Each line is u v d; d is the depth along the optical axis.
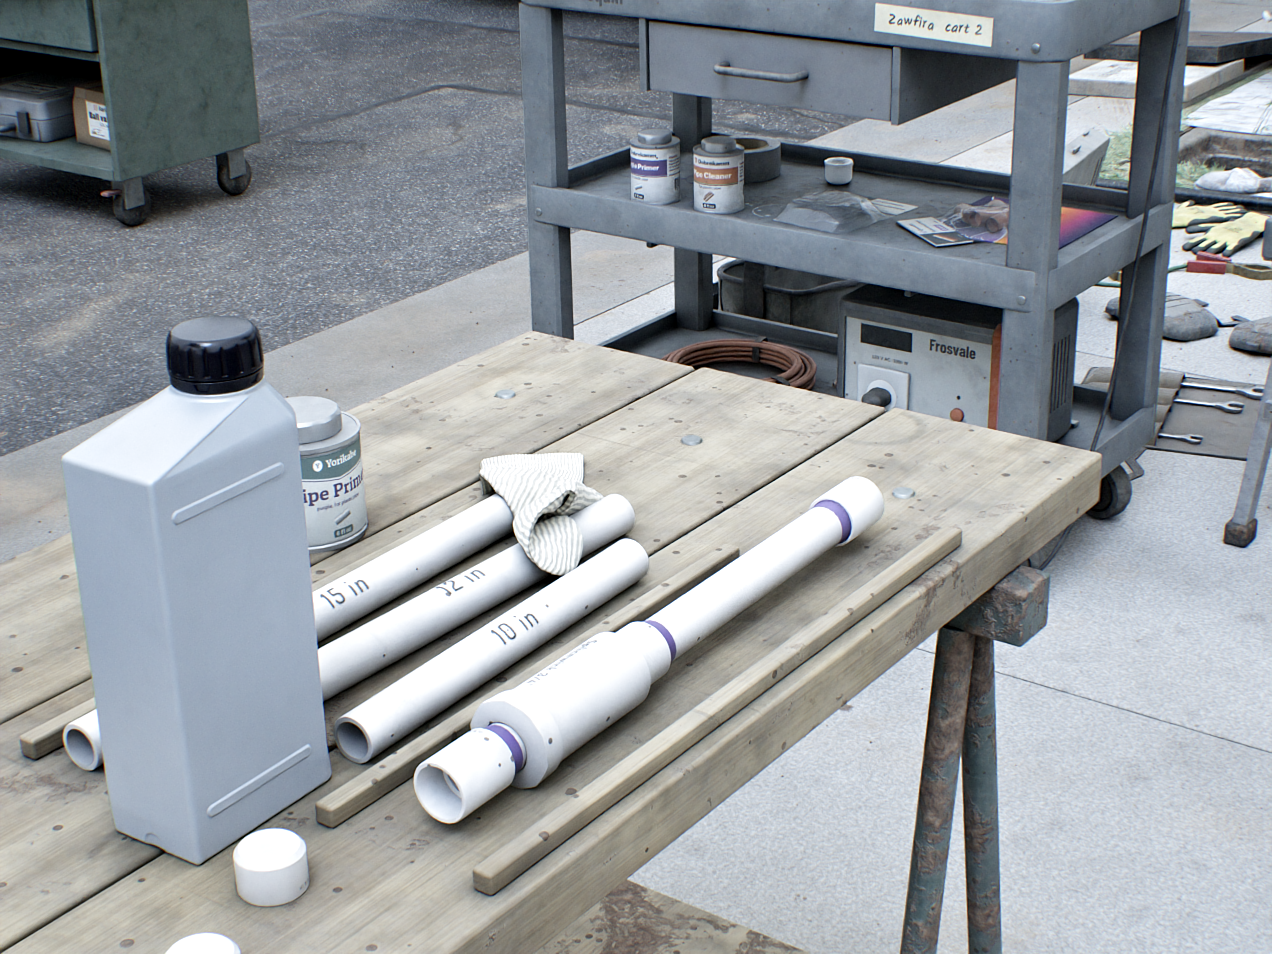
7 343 4.062
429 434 1.462
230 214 4.912
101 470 0.897
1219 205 4.650
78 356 3.981
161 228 4.811
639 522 1.313
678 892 2.246
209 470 0.908
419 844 0.974
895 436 1.440
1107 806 2.389
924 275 2.752
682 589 1.202
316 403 1.290
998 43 2.575
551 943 1.709
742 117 5.739
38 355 3.991
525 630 1.132
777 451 1.419
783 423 1.467
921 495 1.343
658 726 1.072
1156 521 3.125
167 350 0.926
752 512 1.324
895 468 1.386
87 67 5.310
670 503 1.340
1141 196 2.953
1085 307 4.081
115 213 4.791
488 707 1.010
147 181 5.219
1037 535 1.340
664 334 3.508
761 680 1.096
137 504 0.890
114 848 0.976
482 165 5.299
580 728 1.023
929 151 5.345
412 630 1.139
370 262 4.521
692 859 2.305
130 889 0.944
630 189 3.185
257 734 0.973
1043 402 2.734
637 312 4.142
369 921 0.917
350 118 5.830
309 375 3.860
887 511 1.321
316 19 7.287
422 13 7.353
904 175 3.212
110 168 4.721
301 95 6.126
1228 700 2.612
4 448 3.543
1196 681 2.660
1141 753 2.497
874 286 3.017
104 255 4.615
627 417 1.485
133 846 0.977
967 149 5.339
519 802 1.006
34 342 4.064
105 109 4.834
